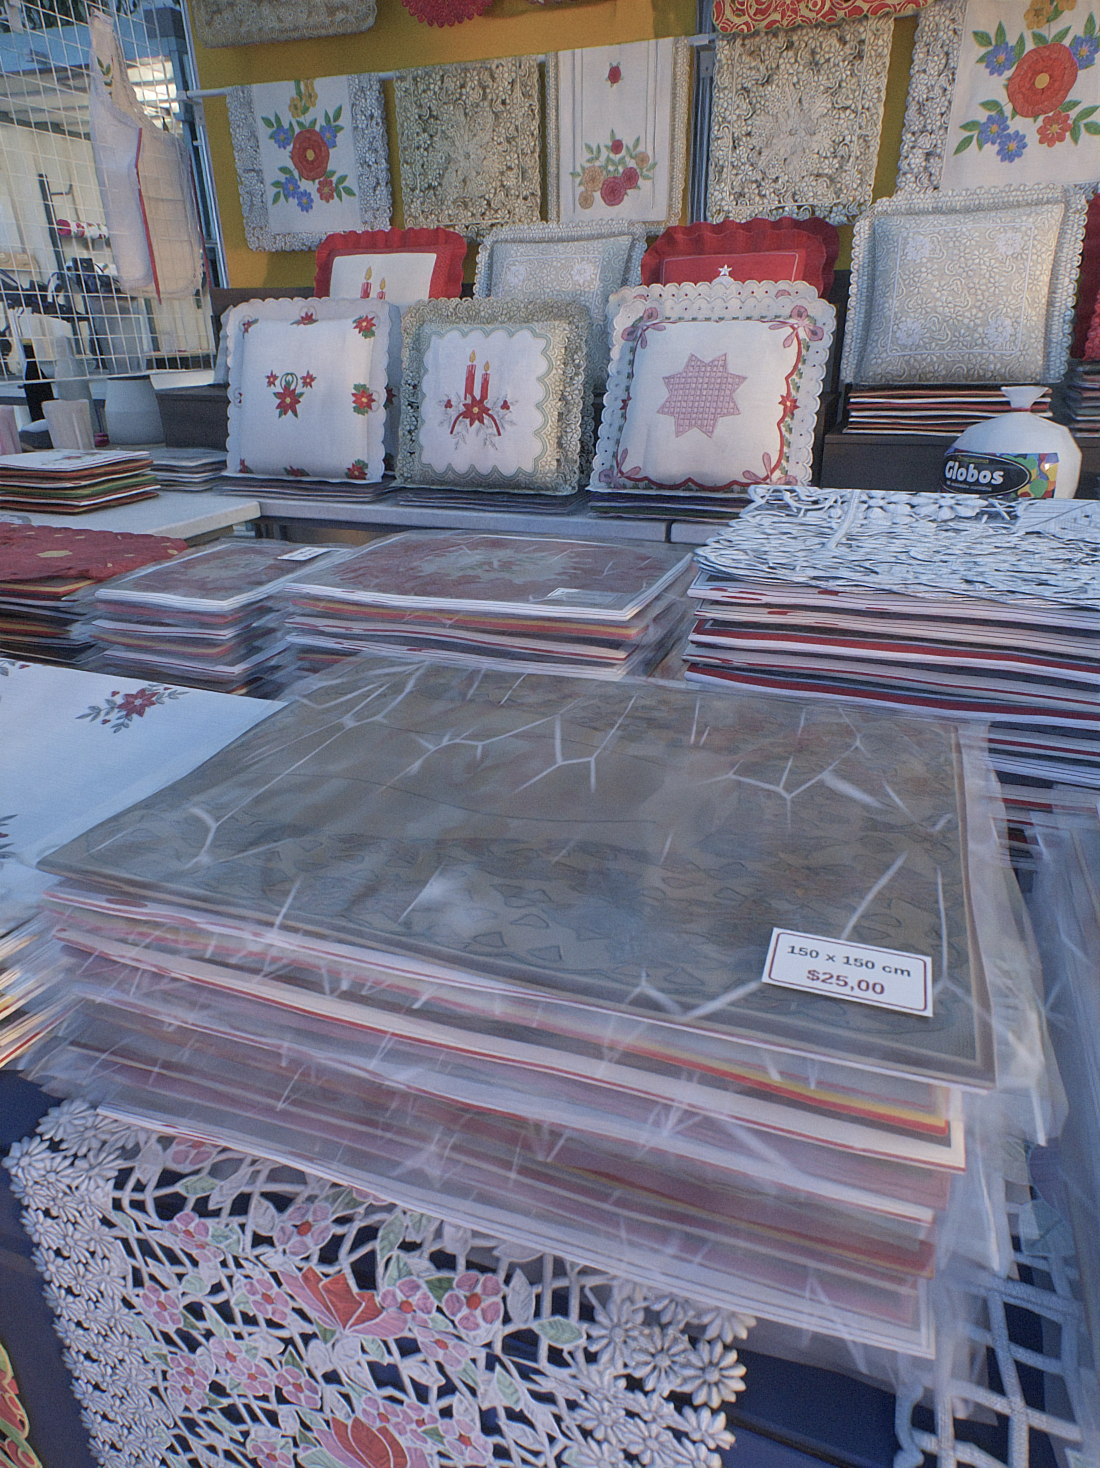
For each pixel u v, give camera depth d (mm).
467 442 2080
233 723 746
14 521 2063
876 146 2146
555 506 2072
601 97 2303
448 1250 440
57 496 2127
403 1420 454
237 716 751
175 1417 533
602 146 2341
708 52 2249
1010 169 2079
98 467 2182
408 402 2188
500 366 2044
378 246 2542
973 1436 369
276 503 2284
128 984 478
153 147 2675
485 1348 412
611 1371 391
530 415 2035
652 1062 382
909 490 2017
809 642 715
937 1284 422
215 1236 453
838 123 2155
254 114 2620
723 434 1875
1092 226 1976
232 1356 488
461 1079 432
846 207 2208
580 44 2321
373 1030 412
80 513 2148
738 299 1935
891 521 870
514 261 2381
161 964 450
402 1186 461
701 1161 392
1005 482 1721
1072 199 1899
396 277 2478
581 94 2315
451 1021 410
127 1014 495
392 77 2462
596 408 2223
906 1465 359
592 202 2394
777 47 2161
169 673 998
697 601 2990
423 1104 439
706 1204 388
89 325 4356
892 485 2025
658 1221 399
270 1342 471
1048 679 684
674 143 2284
